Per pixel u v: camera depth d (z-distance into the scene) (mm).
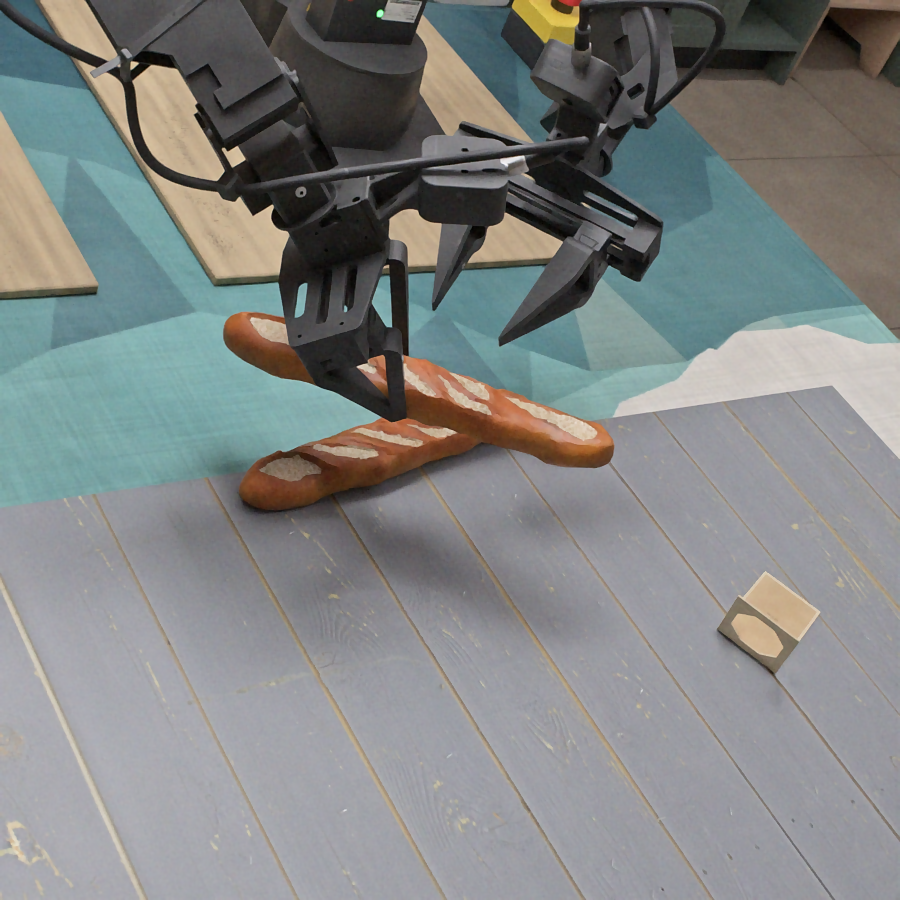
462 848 820
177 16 762
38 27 791
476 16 1600
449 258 949
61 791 758
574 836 853
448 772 854
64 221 1097
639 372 1221
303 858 780
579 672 948
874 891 903
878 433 1283
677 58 3795
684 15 3595
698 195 1483
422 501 1011
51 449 929
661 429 1170
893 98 4199
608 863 848
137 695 816
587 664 955
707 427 1194
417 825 820
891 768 986
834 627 1070
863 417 1293
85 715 796
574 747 901
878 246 3491
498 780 862
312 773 820
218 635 866
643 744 923
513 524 1027
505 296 1232
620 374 1209
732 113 3739
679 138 1561
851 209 3583
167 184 1161
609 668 960
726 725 960
